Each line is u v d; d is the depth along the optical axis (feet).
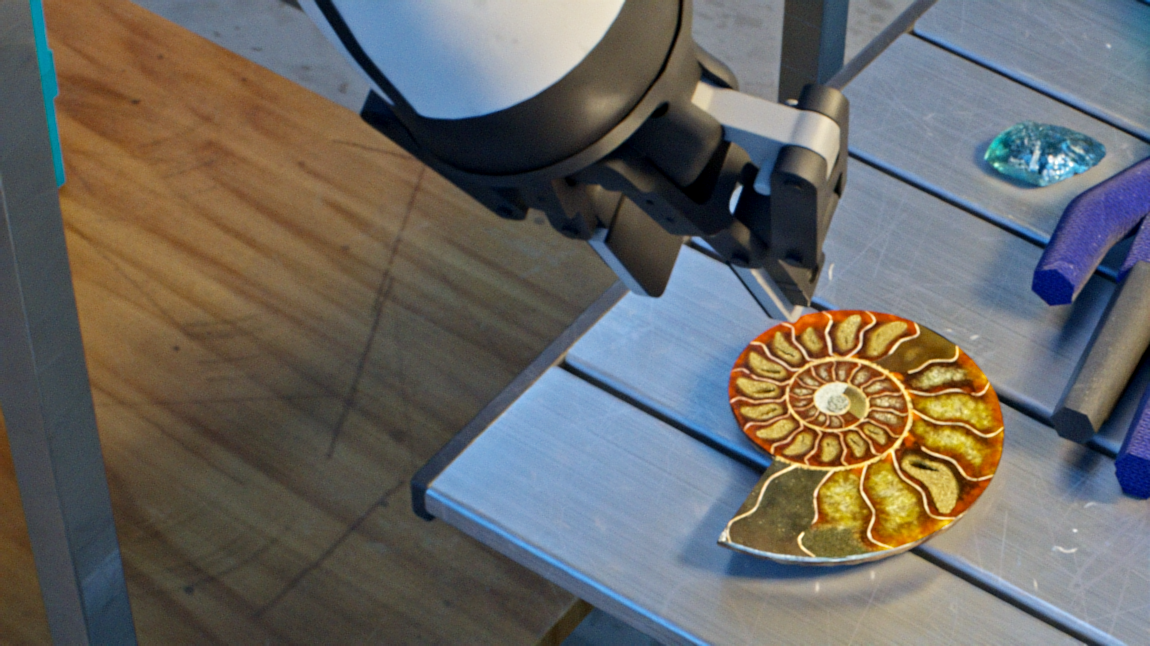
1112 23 3.333
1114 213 2.992
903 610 2.705
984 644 2.688
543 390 2.847
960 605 2.716
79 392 3.150
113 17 5.594
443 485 2.750
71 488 3.222
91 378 4.926
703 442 2.846
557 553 2.708
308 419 4.913
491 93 2.022
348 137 5.410
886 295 2.986
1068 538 2.787
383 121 2.331
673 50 2.119
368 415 4.933
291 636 4.593
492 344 5.077
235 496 4.779
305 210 5.263
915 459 2.773
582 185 2.382
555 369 2.868
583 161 2.122
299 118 5.435
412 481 2.752
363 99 6.594
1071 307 3.003
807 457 2.761
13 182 2.863
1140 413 2.813
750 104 2.196
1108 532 2.797
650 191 2.248
